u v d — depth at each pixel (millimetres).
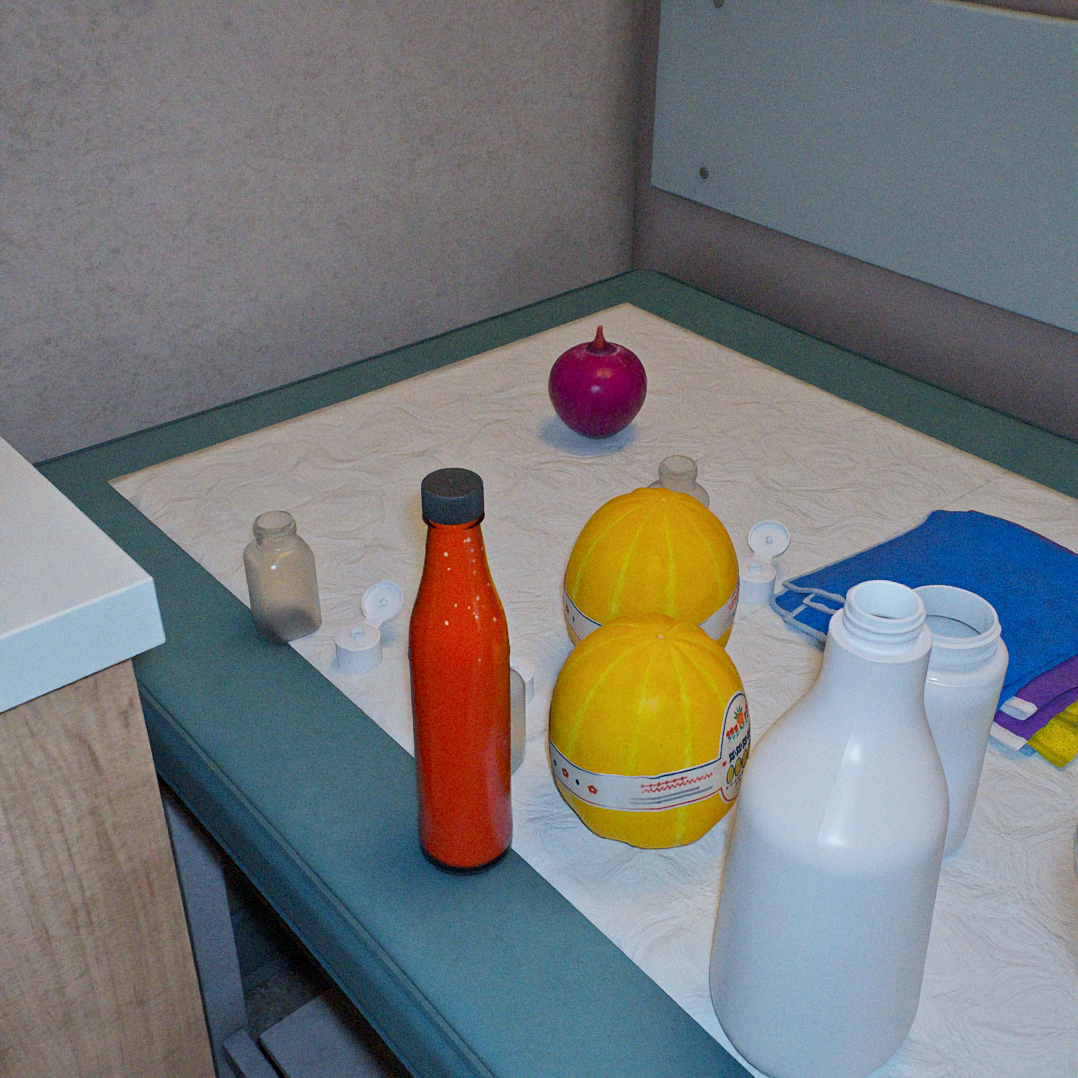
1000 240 976
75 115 899
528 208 1192
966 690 564
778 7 1054
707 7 1109
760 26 1074
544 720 697
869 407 997
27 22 857
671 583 653
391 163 1075
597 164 1224
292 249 1049
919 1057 534
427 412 988
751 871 482
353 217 1073
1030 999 558
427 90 1068
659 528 658
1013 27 915
